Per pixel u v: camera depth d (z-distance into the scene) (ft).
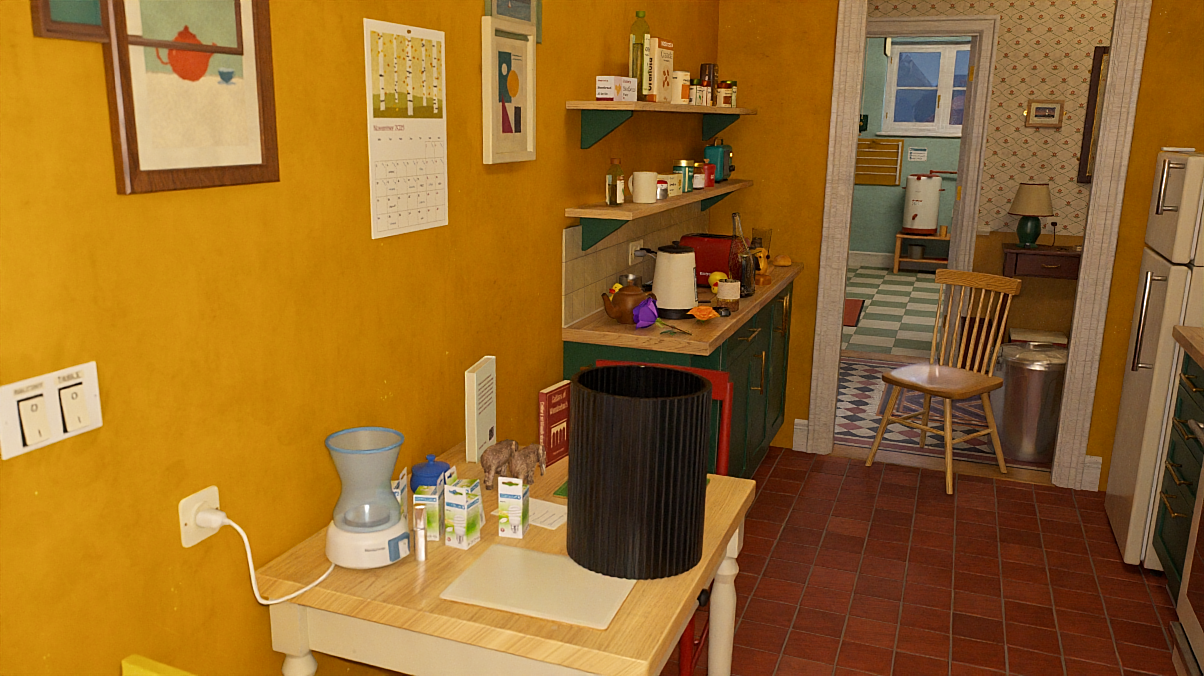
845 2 13.246
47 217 4.012
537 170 8.569
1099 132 12.582
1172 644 9.513
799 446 14.869
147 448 4.647
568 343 9.538
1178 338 9.840
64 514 4.238
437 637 5.162
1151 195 11.591
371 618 5.129
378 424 6.545
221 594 5.243
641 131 11.184
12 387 3.917
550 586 5.240
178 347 4.769
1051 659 9.215
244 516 5.355
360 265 6.161
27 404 3.970
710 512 6.315
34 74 3.891
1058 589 10.594
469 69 7.234
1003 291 13.590
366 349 6.320
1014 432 14.556
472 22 7.206
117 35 4.155
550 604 5.047
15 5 3.785
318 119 5.617
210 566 5.140
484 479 6.730
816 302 14.353
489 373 7.298
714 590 6.952
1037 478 13.875
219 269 4.982
